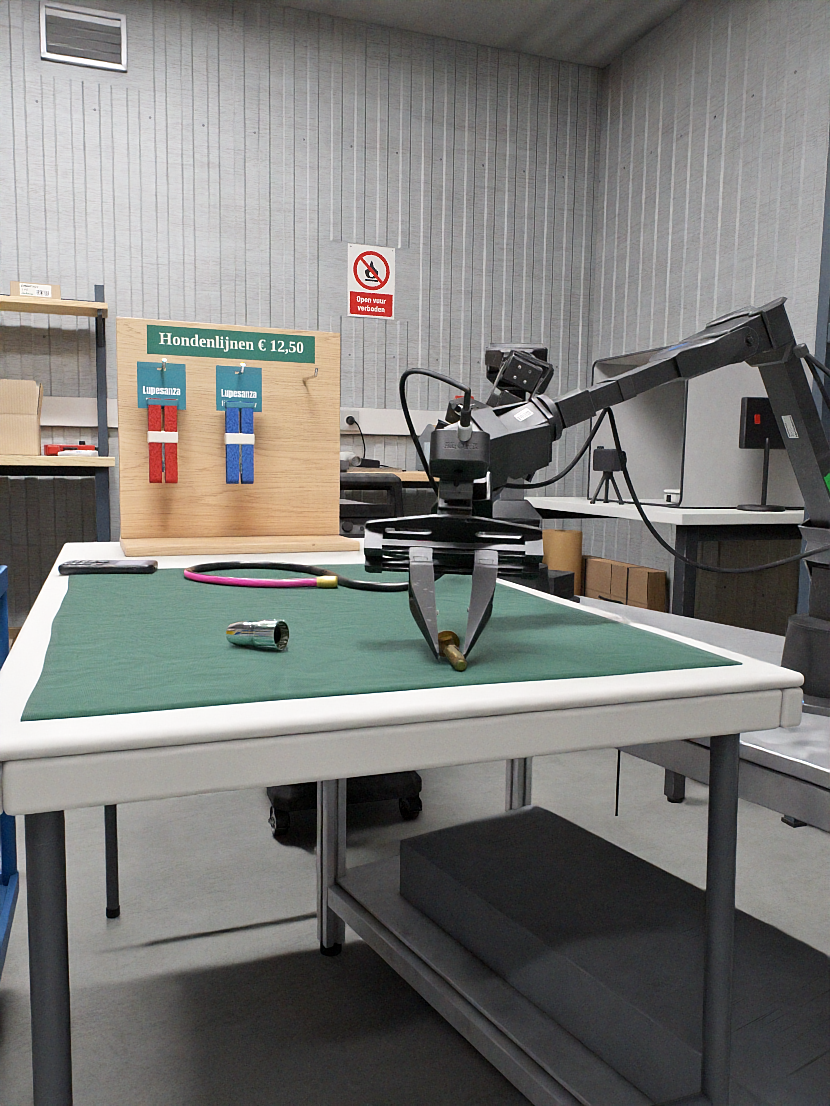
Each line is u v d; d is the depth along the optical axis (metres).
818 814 0.724
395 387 3.725
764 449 2.343
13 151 3.134
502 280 3.839
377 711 0.556
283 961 1.537
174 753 0.513
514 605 0.961
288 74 3.426
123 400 1.474
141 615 0.867
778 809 0.756
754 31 2.987
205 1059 1.283
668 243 3.459
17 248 3.172
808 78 2.761
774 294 2.925
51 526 3.318
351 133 3.541
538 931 1.190
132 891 1.776
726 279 3.146
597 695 0.610
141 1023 1.362
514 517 1.414
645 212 3.611
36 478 3.276
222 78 3.350
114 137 3.243
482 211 3.771
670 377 0.827
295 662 0.678
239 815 2.162
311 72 3.455
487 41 3.659
